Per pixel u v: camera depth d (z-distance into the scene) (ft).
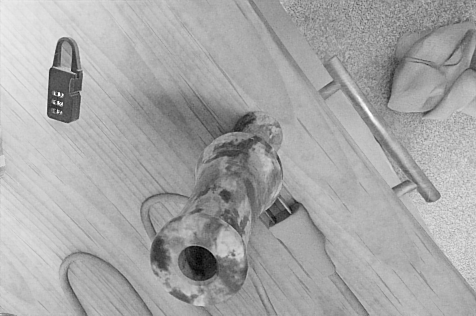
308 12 3.511
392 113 3.665
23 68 0.883
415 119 3.649
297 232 0.830
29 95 0.902
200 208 0.399
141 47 0.817
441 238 3.983
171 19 0.787
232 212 0.409
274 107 0.806
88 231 1.002
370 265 0.887
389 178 1.888
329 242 0.887
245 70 0.792
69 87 0.841
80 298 1.079
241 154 0.529
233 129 0.808
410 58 3.290
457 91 3.256
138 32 0.808
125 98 0.861
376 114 0.952
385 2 3.388
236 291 0.379
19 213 1.019
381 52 3.514
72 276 1.059
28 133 0.936
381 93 3.624
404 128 3.691
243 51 0.781
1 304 1.132
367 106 0.946
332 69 0.931
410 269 0.872
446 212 3.887
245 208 0.438
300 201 0.866
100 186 0.950
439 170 3.765
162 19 0.790
